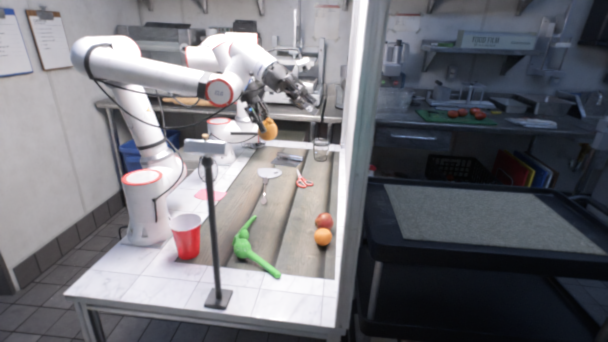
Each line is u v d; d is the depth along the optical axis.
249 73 0.945
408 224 1.152
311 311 0.850
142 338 1.638
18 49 1.763
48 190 2.036
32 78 1.877
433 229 1.129
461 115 2.232
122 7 2.586
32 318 1.729
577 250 1.054
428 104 2.667
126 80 0.896
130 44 1.051
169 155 1.148
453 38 2.620
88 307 0.900
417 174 3.001
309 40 2.741
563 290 1.329
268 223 1.216
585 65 2.598
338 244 1.116
